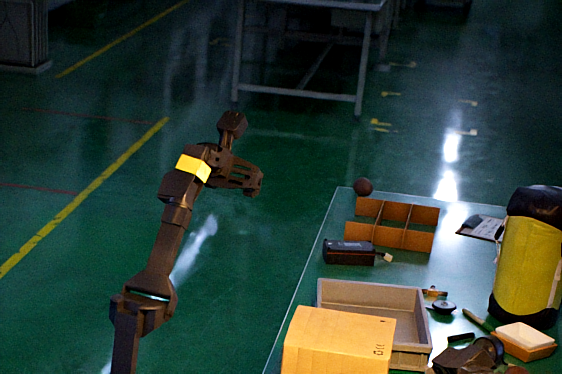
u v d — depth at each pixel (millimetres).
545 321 2773
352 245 3129
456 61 9945
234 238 5531
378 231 3256
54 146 6796
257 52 9784
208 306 4761
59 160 6541
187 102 7995
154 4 11779
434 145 7333
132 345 1975
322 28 11065
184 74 8817
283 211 5947
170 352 4341
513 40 11088
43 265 5067
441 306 2836
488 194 6434
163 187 2049
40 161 6501
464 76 9379
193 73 8869
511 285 2755
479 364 1931
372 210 3491
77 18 10372
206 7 11802
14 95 7882
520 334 2695
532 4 13408
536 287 2729
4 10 8365
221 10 11685
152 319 1967
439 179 6645
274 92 7822
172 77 8695
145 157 6699
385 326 2260
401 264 3148
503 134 7700
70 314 4605
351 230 3276
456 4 13046
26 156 6574
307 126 7584
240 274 5109
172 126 7377
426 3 12978
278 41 10307
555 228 2663
